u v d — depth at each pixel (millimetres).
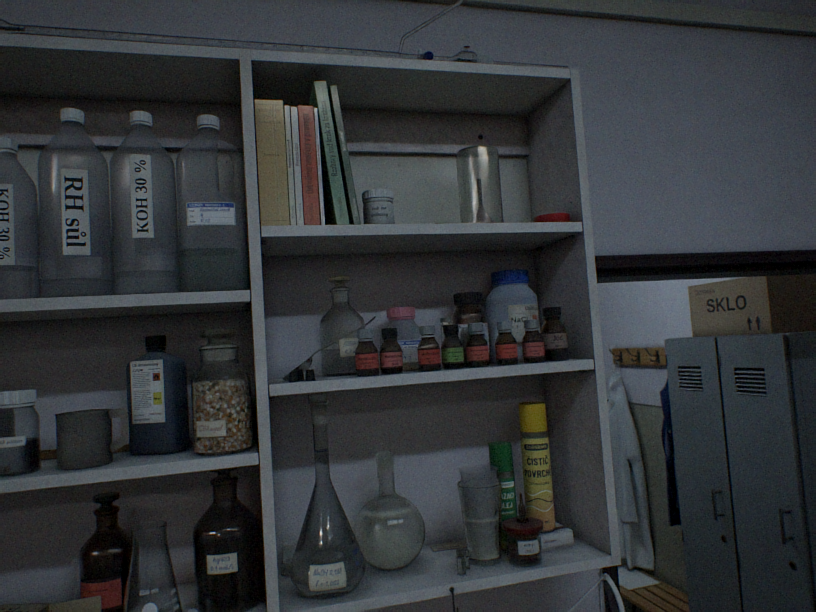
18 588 992
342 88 1083
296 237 964
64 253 869
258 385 921
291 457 1119
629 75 1375
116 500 1039
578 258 1108
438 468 1190
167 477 1062
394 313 1107
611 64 1365
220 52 945
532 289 1272
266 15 1171
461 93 1140
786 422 2062
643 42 1392
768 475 2145
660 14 1386
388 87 1092
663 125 1389
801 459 2033
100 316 1030
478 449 1214
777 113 1478
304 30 1188
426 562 1077
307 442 1129
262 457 914
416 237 1036
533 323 1069
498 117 1261
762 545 2185
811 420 2053
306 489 1122
